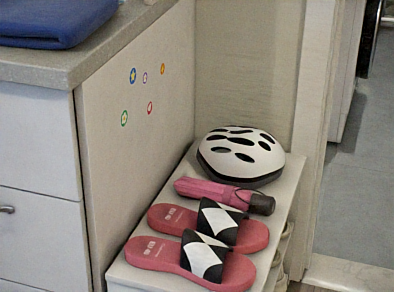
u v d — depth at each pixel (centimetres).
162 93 142.0
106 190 120.2
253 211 139.8
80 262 121.7
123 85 119.4
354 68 239.5
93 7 110.8
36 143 109.9
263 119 165.3
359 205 222.2
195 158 161.6
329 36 147.0
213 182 144.4
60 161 110.2
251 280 119.1
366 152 254.5
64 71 97.7
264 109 163.8
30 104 105.9
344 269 191.8
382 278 188.7
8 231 123.8
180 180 144.9
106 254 125.9
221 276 117.5
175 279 122.1
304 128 161.1
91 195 114.5
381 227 211.3
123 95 120.3
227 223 128.3
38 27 102.0
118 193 126.5
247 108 165.2
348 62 238.7
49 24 102.0
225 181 149.4
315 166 167.2
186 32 151.2
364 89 307.4
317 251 199.8
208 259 118.6
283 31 151.6
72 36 102.2
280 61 155.7
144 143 136.2
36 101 105.2
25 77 100.6
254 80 160.5
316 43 148.9
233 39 156.7
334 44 154.2
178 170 156.4
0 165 115.4
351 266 193.1
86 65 103.0
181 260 120.7
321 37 147.8
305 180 168.8
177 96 153.1
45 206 117.0
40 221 119.5
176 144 159.2
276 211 142.2
